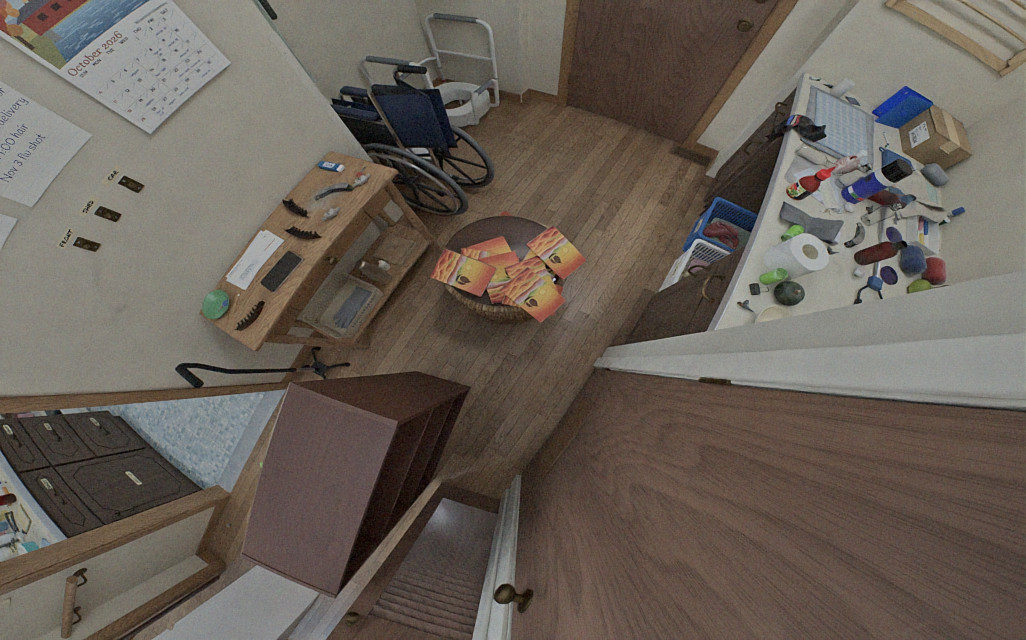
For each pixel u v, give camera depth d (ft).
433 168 3.875
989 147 1.858
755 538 0.782
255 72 1.863
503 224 3.914
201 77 1.534
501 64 5.161
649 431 2.029
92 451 3.518
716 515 1.008
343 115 3.385
